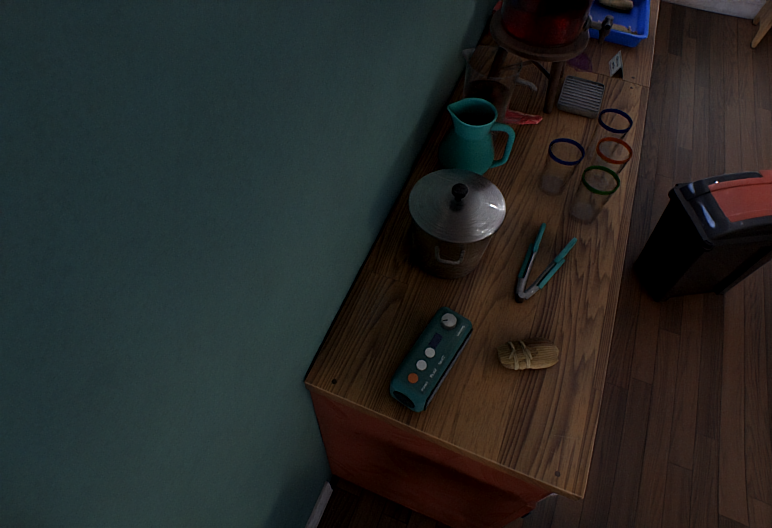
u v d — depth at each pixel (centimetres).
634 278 206.9
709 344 190.2
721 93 278.8
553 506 157.6
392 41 74.7
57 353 31.8
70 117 27.1
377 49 69.7
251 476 79.7
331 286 86.9
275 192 54.1
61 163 27.5
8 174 24.6
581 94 132.7
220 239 46.6
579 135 126.4
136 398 42.1
